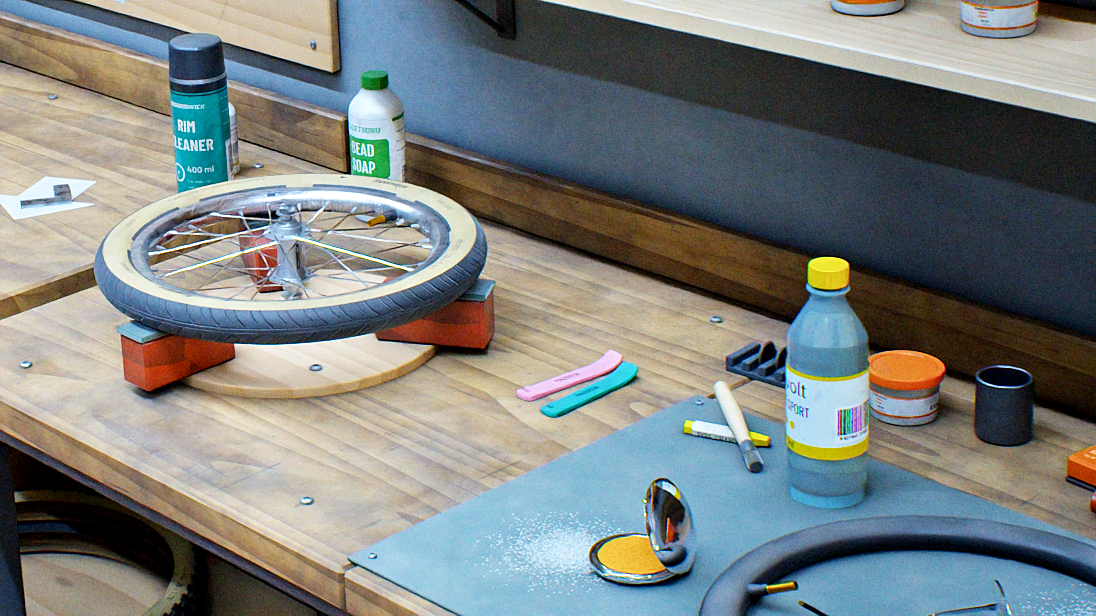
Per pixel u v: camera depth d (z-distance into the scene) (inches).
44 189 115.66
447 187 109.10
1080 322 86.36
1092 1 82.63
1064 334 86.07
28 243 109.29
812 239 94.66
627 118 100.56
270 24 116.33
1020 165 86.51
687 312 96.84
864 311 92.51
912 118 89.52
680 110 98.18
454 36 107.40
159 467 87.50
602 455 85.61
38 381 95.24
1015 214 87.21
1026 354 87.40
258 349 95.54
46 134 123.41
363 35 112.19
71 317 100.97
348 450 87.65
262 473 86.46
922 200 90.15
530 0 103.13
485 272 102.17
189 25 121.43
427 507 83.20
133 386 94.13
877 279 91.72
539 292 99.78
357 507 83.56
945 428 86.03
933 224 90.06
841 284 79.03
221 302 90.32
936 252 90.30
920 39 81.08
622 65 99.99
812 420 80.07
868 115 91.01
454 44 107.54
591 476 84.21
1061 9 82.95
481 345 93.84
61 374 95.69
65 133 123.33
